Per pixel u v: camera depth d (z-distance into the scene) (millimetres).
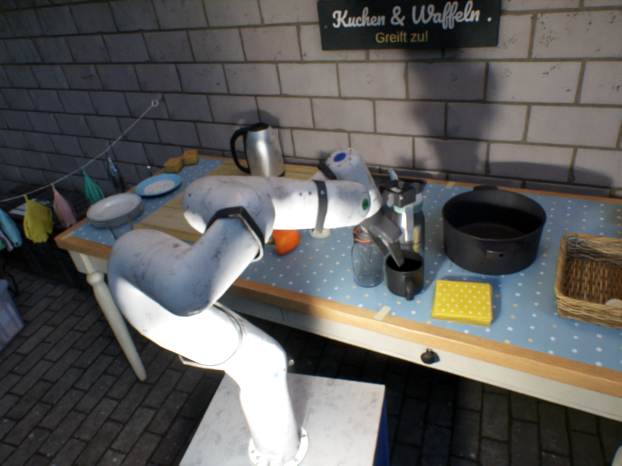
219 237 572
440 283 1142
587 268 1133
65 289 2681
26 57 2347
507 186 1548
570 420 1627
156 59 1959
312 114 1752
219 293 594
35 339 2349
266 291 1227
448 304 1078
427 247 1298
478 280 1157
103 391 2008
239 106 1888
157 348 2185
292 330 2170
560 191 1477
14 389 2084
